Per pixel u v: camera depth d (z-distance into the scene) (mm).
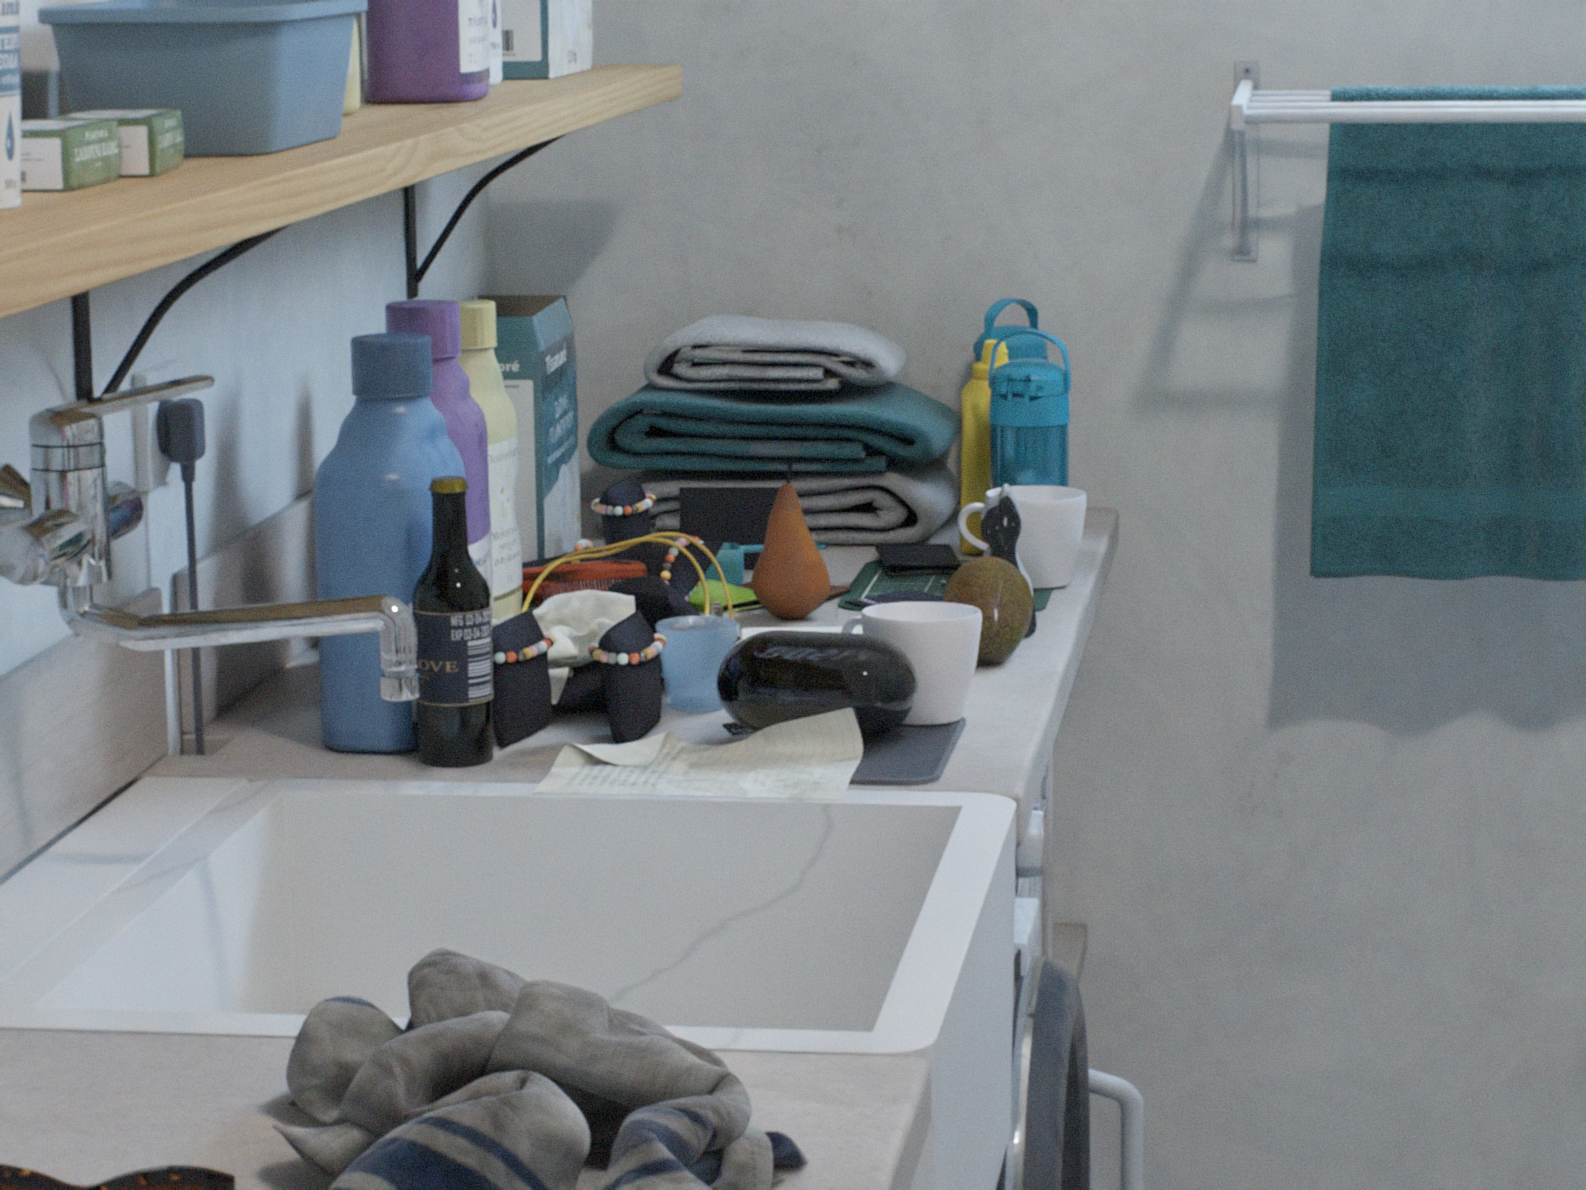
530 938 2549
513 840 2539
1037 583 3238
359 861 2557
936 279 3665
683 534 3179
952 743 2654
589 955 2545
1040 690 2843
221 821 2472
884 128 3645
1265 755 3706
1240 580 3678
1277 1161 3780
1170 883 3743
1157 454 3666
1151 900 3749
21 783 2365
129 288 2604
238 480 2872
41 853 2440
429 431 2667
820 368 3482
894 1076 1923
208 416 2792
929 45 3625
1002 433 3303
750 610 3173
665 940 2536
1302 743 3699
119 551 2590
